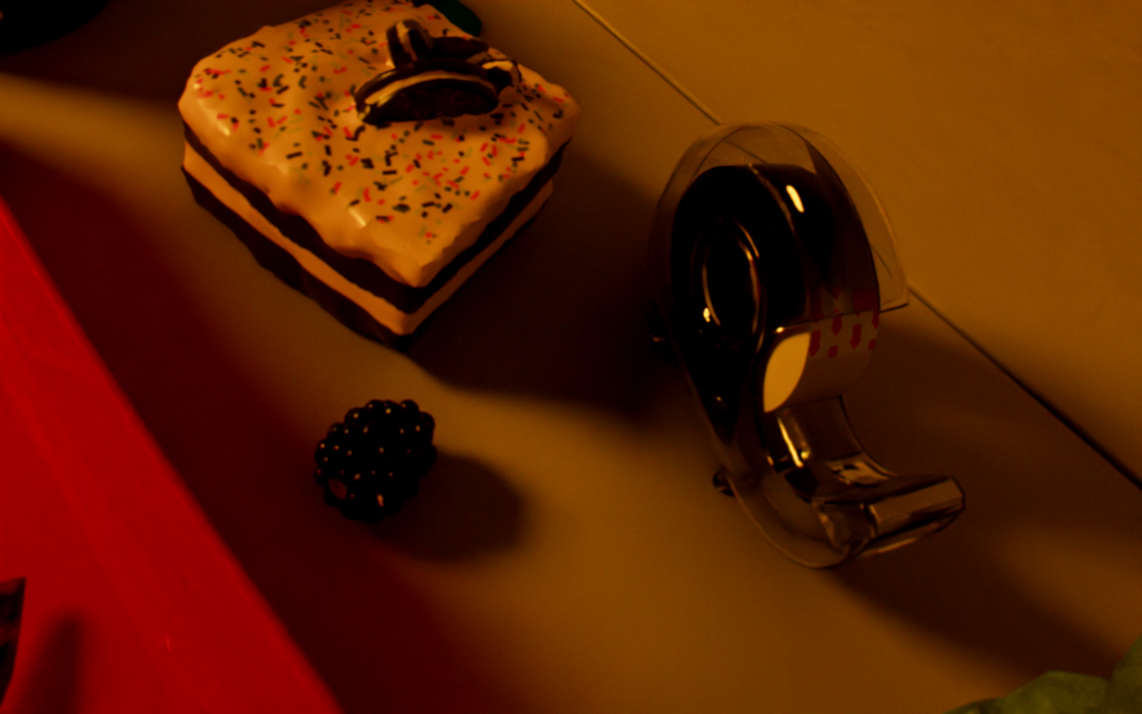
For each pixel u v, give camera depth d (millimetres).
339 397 196
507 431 201
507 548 180
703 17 376
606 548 186
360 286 199
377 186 197
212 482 173
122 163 229
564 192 268
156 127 242
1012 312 283
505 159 215
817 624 184
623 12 360
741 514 201
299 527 171
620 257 253
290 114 205
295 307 211
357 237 189
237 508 170
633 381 222
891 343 257
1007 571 206
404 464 173
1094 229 334
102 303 196
